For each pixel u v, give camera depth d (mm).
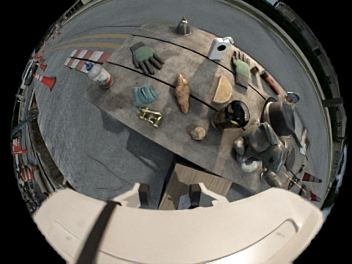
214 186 576
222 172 416
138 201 83
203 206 86
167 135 407
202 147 413
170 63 409
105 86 371
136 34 400
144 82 404
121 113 399
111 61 395
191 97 412
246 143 361
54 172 1471
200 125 413
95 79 292
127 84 400
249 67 403
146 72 385
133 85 401
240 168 420
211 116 415
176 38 410
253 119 425
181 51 412
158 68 395
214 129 415
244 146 365
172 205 564
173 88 409
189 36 413
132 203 76
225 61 420
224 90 389
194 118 412
